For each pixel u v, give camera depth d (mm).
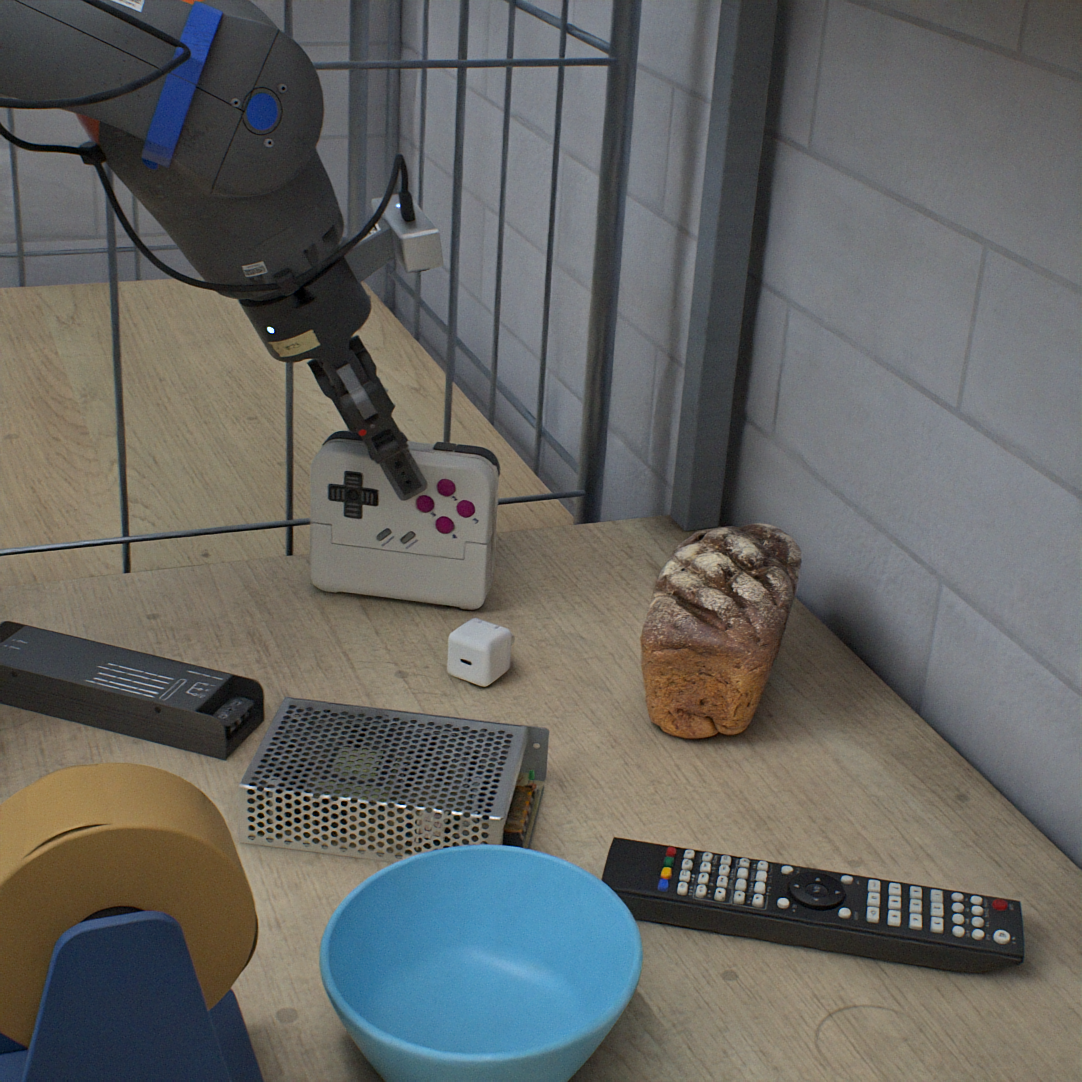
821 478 1285
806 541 1312
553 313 1744
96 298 1982
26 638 1137
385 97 2136
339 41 2090
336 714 1072
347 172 2160
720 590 1113
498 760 1023
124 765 743
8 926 704
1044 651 1054
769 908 942
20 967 714
